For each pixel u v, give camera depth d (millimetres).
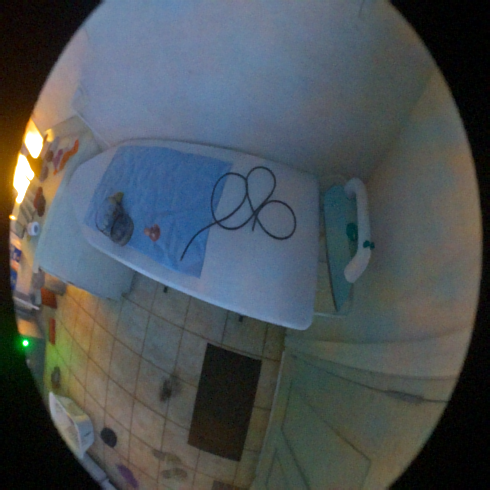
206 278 399
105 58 294
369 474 159
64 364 904
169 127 542
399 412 172
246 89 388
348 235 376
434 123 168
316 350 634
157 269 401
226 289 393
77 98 400
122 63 326
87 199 466
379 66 215
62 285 1113
